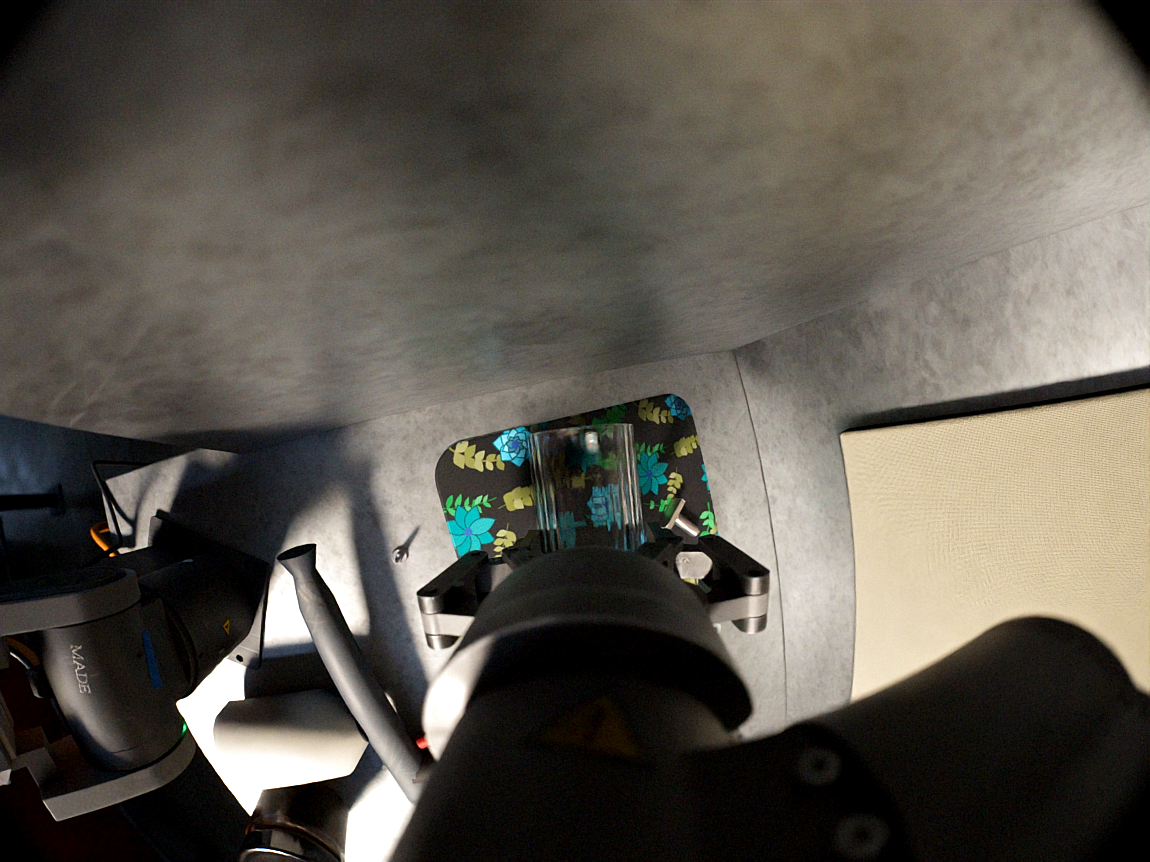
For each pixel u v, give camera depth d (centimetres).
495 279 8.7
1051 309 8.7
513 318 11.9
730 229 8.3
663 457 29.7
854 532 23.8
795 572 31.9
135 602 7.6
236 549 18.2
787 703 33.8
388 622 21.4
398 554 21.8
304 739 13.7
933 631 17.1
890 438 20.1
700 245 9.1
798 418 29.0
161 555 14.4
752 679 32.1
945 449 16.3
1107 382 6.0
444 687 6.7
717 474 31.9
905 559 19.7
